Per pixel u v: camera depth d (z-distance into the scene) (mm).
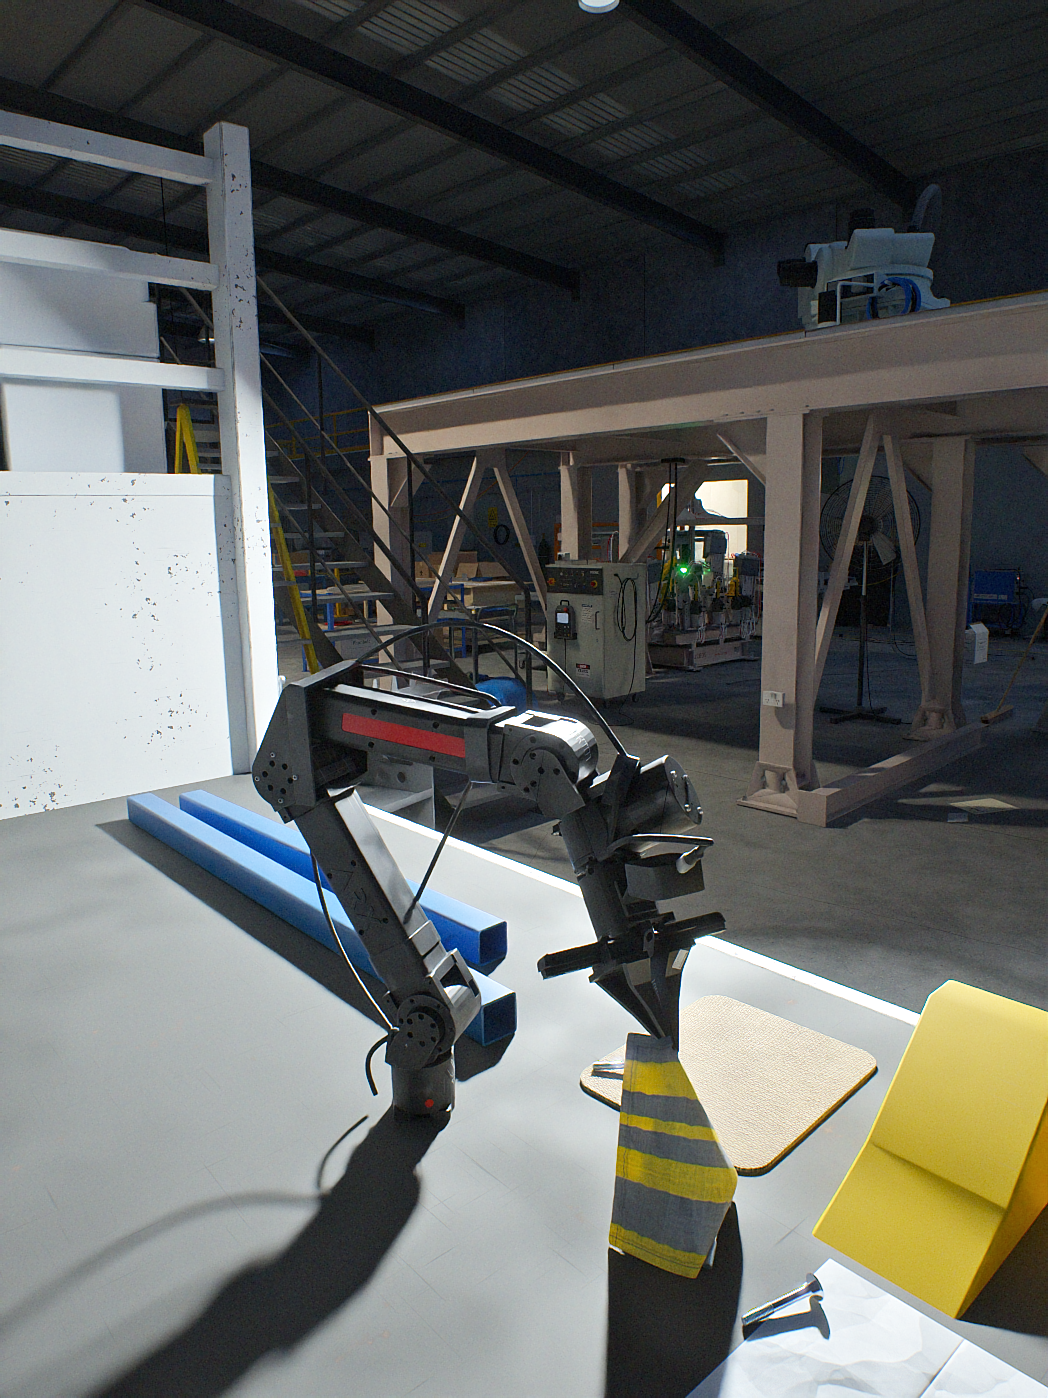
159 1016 1071
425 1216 748
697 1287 670
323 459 6168
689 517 12439
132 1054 991
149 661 2001
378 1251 711
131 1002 1103
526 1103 898
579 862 766
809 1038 994
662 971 733
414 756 811
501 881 1475
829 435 6926
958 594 6500
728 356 4994
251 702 2132
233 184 1952
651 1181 703
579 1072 949
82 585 1891
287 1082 938
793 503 4753
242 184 1965
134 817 1781
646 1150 707
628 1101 713
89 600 1903
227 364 2018
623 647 7961
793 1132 838
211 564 2068
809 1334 625
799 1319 638
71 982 1154
